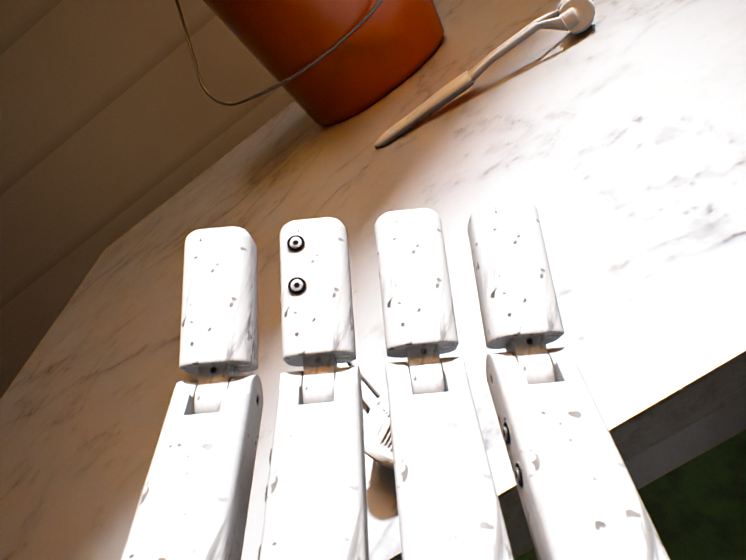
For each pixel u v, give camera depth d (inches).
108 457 12.79
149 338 17.51
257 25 20.51
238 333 3.87
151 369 15.34
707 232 6.93
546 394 3.42
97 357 19.51
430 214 4.12
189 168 38.36
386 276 3.98
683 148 8.42
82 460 13.58
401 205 13.25
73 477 13.15
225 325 3.87
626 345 6.42
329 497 2.99
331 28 20.03
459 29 22.83
